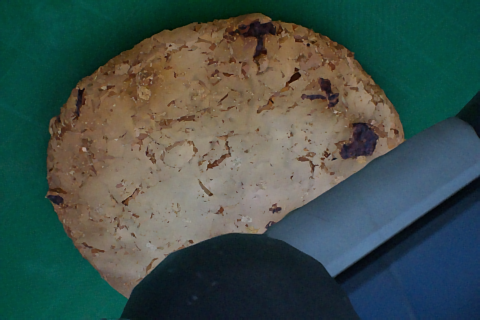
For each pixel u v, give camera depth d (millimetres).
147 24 185
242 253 59
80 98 182
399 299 61
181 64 178
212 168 191
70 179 190
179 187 193
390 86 204
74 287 227
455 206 65
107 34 185
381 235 62
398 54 199
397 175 66
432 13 194
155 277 61
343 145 194
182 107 182
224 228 202
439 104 209
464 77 206
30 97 191
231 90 181
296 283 58
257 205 199
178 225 199
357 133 193
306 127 189
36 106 193
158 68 178
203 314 56
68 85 191
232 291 57
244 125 186
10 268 220
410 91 206
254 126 187
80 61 188
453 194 65
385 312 60
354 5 190
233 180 194
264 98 184
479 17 197
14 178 203
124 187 191
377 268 61
